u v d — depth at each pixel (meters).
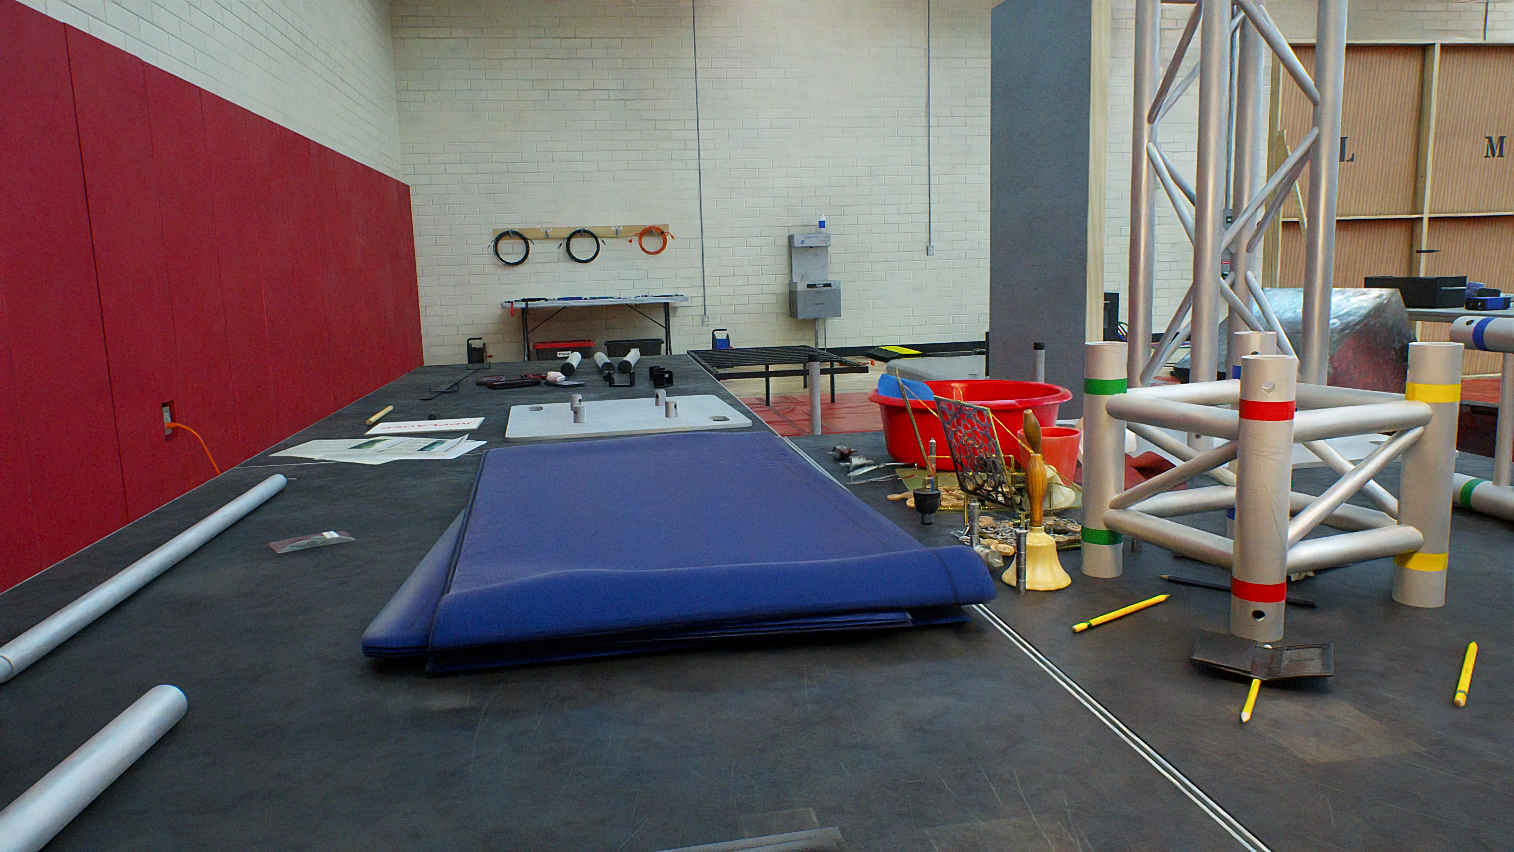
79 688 1.009
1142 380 2.196
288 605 1.247
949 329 11.219
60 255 3.413
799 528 1.376
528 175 10.303
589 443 2.093
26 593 1.331
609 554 1.279
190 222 4.537
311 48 6.960
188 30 4.792
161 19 4.489
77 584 1.364
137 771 0.832
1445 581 1.115
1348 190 7.299
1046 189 5.259
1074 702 0.905
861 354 11.096
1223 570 1.266
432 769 0.819
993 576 1.272
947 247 11.080
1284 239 7.279
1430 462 1.091
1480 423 2.725
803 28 10.505
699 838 0.708
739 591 1.045
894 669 0.991
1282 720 0.857
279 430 5.629
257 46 5.801
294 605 1.246
